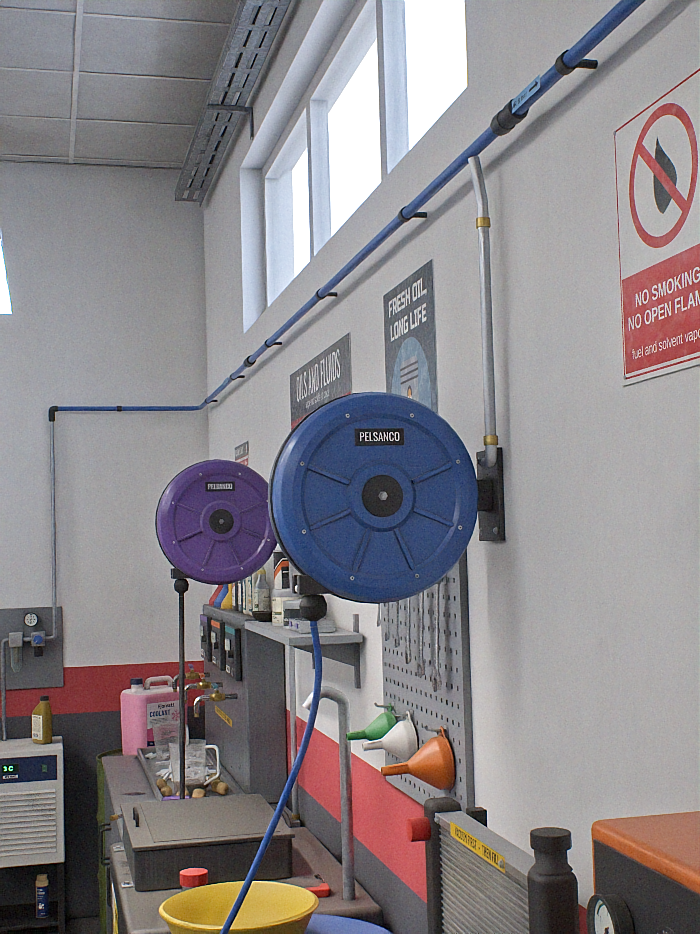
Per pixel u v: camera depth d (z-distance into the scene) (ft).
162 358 21.832
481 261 7.678
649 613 5.892
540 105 7.096
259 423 16.640
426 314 9.244
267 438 16.051
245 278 17.922
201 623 18.547
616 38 6.146
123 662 21.349
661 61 5.702
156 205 21.975
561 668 6.916
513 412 7.573
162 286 21.911
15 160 21.389
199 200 21.276
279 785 14.923
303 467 7.435
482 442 8.120
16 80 17.755
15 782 19.421
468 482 7.678
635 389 6.000
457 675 8.503
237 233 18.302
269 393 15.861
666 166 5.641
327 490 7.488
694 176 5.400
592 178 6.437
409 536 7.592
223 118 17.208
